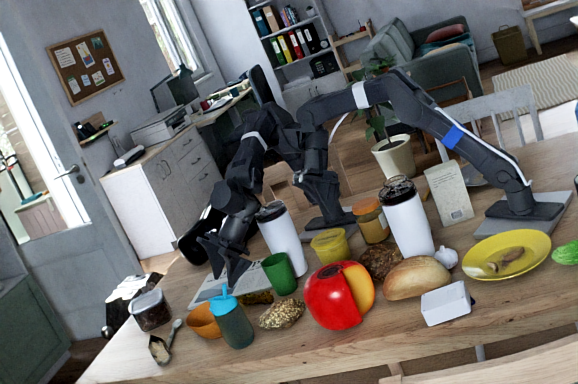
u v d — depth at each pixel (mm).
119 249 3411
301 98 6961
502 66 6129
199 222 1990
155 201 4673
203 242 1407
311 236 1829
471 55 4698
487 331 1209
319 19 6889
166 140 5159
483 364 838
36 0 4645
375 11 6727
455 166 1508
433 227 1587
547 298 1095
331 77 6780
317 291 1265
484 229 1426
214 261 1445
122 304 2626
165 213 4716
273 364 1313
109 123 4953
